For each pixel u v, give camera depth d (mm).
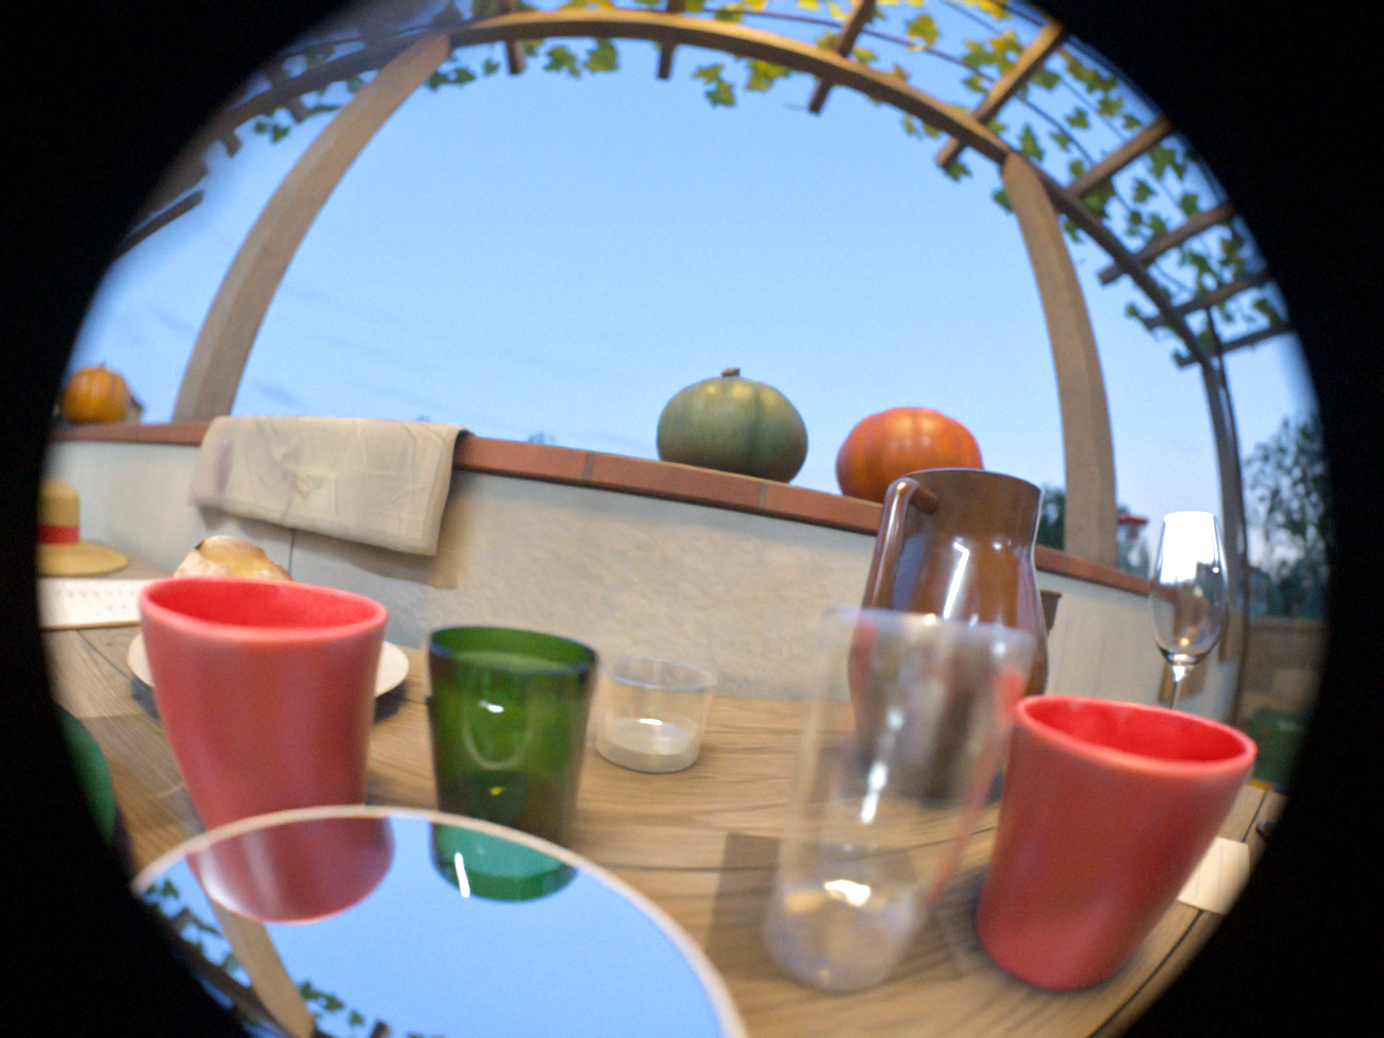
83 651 80
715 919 122
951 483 235
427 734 228
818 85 801
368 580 425
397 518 389
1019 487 216
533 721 294
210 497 360
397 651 311
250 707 72
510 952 60
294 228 484
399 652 310
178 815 62
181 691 57
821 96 840
